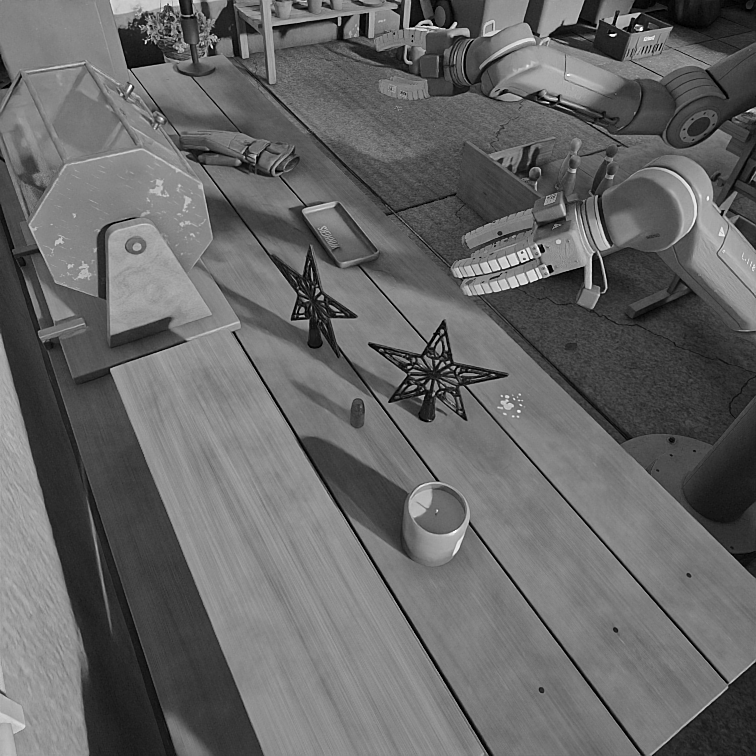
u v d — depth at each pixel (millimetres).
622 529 787
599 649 683
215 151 1316
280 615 592
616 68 3806
